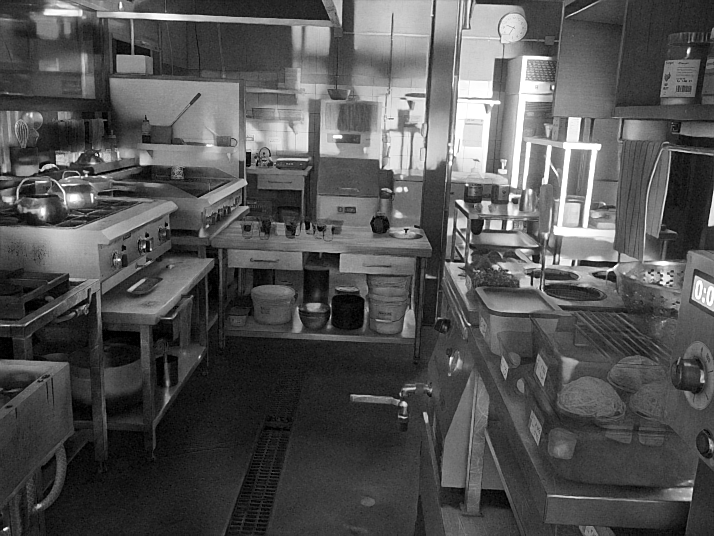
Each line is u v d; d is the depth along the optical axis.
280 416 3.198
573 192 6.541
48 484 2.229
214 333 4.300
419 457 2.846
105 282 2.585
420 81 6.943
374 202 6.472
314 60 6.919
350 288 4.312
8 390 1.350
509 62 6.749
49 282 2.223
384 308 3.875
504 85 6.933
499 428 1.414
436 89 4.290
